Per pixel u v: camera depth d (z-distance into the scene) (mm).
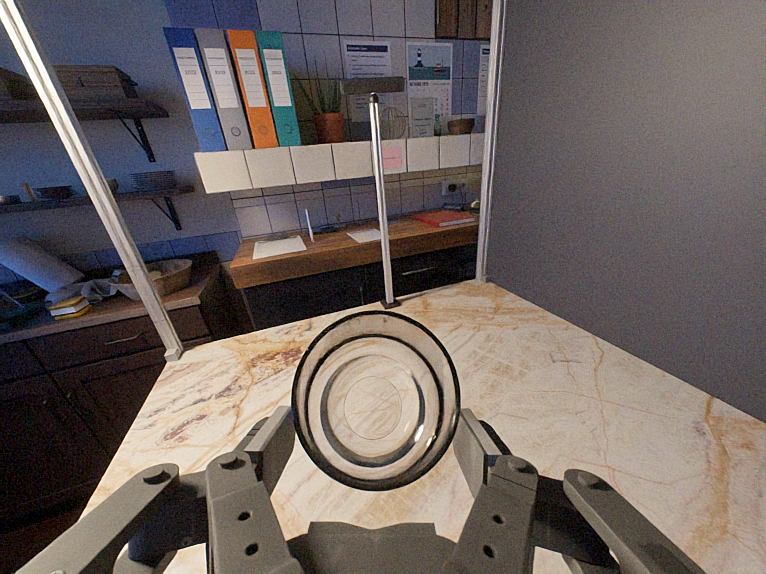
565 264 786
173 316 1054
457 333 811
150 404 654
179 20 976
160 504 74
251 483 78
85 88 940
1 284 1179
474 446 104
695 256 528
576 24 633
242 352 813
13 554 1107
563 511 79
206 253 1393
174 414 620
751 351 486
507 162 903
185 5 968
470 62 1348
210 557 64
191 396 667
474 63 1356
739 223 468
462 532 59
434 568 57
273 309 1158
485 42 1337
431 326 855
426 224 1404
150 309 758
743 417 502
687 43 480
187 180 1271
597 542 76
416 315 923
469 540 57
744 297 480
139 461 522
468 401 585
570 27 646
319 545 61
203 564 375
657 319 607
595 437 491
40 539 1147
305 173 1018
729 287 494
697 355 556
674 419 510
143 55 1081
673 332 585
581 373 630
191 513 78
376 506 421
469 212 1595
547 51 707
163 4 1049
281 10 1054
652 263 594
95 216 1211
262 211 1421
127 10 1025
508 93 843
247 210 1397
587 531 77
